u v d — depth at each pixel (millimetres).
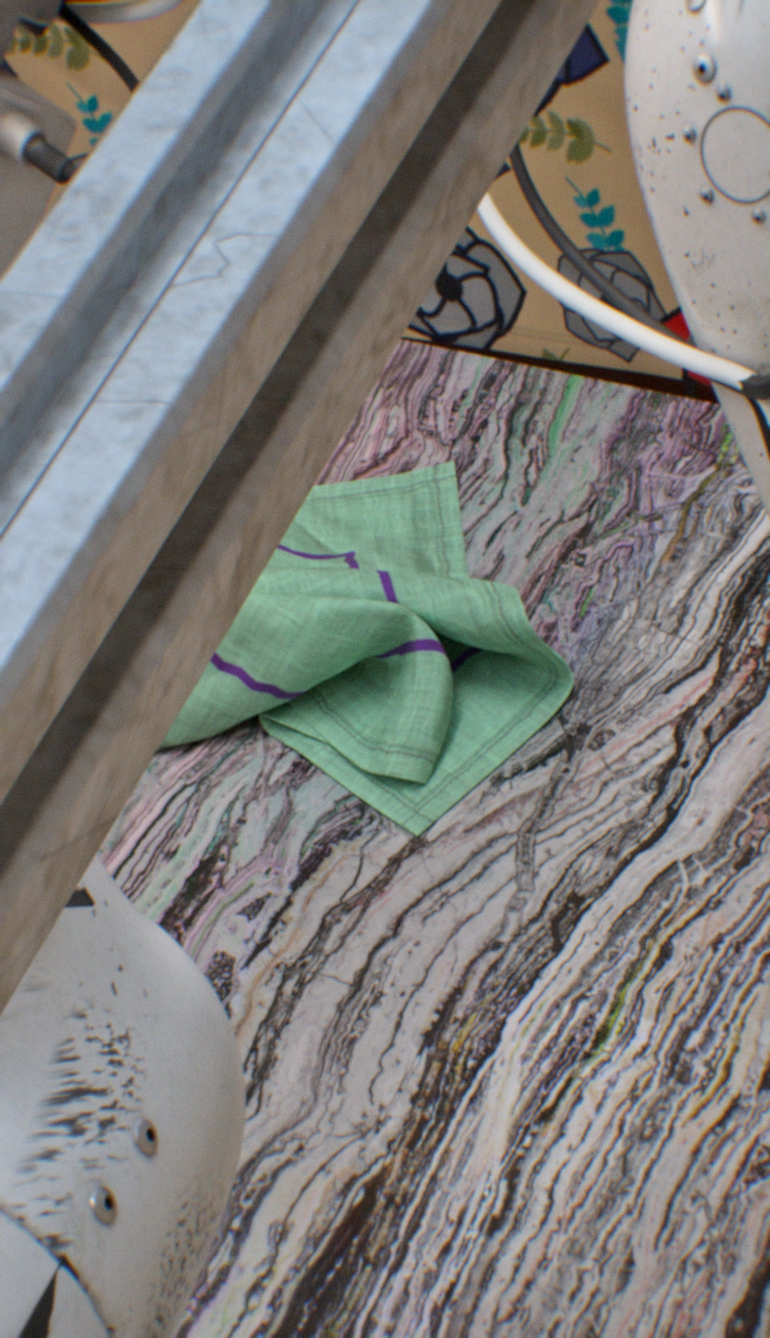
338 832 1494
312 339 301
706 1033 1405
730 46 964
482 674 1548
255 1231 1357
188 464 277
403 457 1652
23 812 266
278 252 287
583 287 1665
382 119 301
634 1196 1353
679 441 1644
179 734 1529
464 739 1523
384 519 1622
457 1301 1327
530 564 1596
